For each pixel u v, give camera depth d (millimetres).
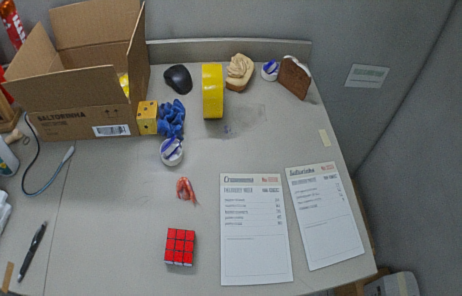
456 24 630
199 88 692
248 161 570
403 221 1001
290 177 549
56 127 528
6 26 438
